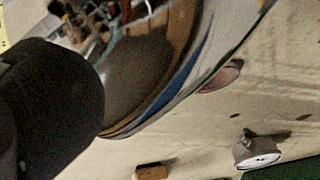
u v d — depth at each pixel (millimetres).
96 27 165
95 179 533
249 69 371
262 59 361
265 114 454
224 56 175
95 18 162
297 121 484
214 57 172
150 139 460
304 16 320
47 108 101
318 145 562
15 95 100
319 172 585
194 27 153
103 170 512
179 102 200
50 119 101
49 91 102
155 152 492
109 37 165
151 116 201
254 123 469
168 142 474
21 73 104
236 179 627
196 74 179
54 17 177
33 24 187
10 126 94
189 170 561
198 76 181
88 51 175
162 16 149
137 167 518
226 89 395
